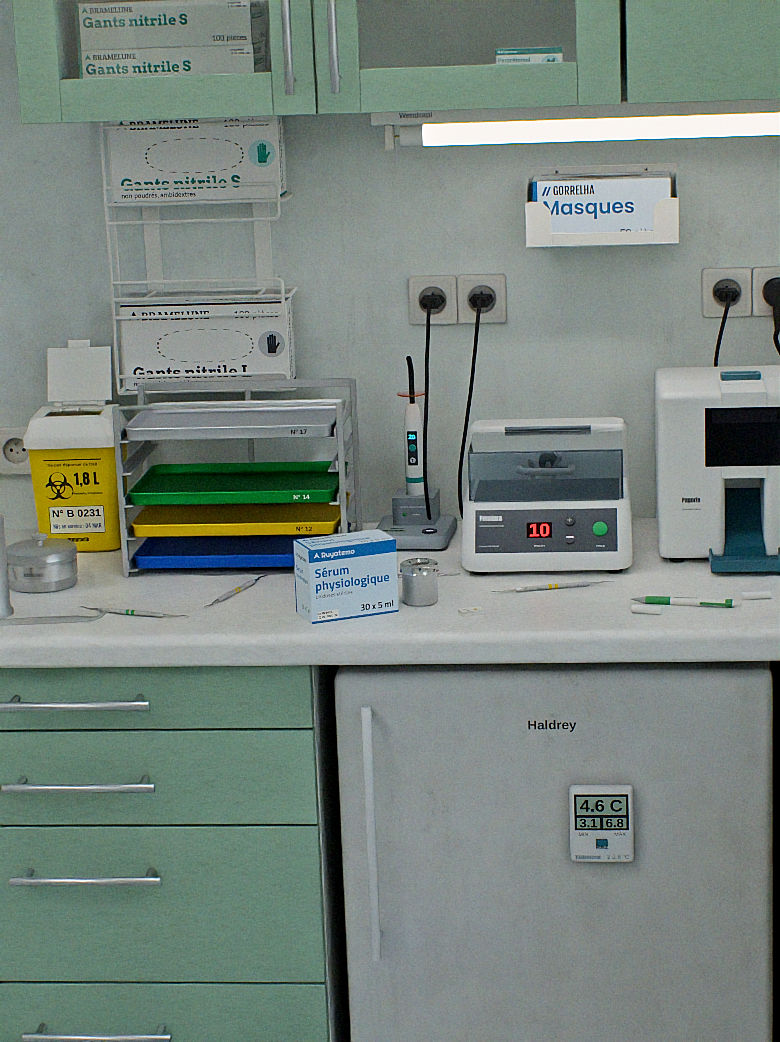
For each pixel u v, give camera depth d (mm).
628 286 3344
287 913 3017
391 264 3368
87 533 3339
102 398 3379
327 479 3275
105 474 3313
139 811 3003
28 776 3006
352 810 2989
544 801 2961
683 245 3323
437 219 3347
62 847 3025
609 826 2939
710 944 2986
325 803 3054
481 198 3334
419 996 3041
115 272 3409
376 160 3335
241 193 3291
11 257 3419
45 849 3027
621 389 3380
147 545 3286
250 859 3004
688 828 2952
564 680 2921
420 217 3348
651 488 3410
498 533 3131
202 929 3033
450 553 3265
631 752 2935
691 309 3343
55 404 3381
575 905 2991
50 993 3076
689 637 2850
